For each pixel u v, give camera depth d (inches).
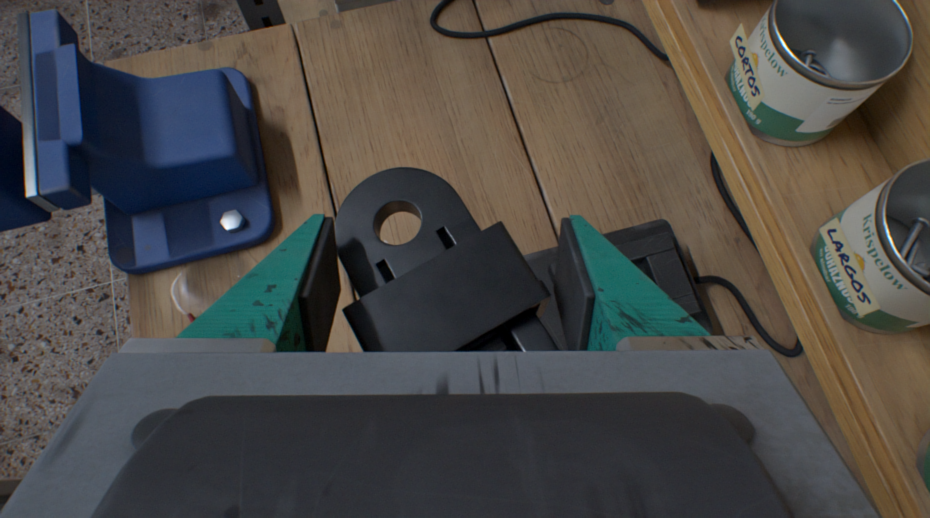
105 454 2.56
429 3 23.06
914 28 11.98
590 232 5.57
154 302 18.83
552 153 21.04
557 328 17.00
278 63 21.94
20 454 50.03
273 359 3.08
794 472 2.58
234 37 22.27
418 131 21.17
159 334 18.50
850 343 11.41
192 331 4.20
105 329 53.75
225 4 66.13
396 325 5.34
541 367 3.08
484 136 21.18
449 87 21.81
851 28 12.94
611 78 22.16
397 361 3.09
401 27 22.64
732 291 19.36
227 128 17.90
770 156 13.35
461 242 5.54
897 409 11.56
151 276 19.11
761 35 12.15
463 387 2.95
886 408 11.03
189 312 18.76
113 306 54.50
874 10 12.31
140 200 18.42
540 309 5.87
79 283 55.09
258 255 19.46
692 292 16.95
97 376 2.94
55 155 15.01
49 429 50.76
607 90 21.98
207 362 3.05
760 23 12.40
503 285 5.42
